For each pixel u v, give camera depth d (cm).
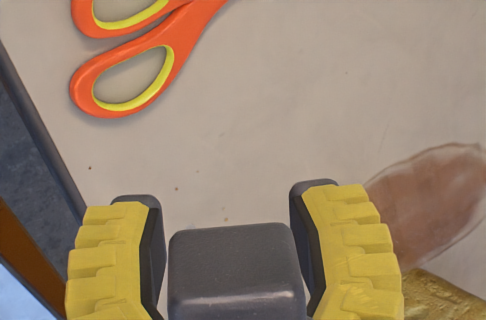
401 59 58.9
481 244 71.5
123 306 23.5
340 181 60.9
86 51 47.7
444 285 66.0
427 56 59.9
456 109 63.5
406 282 67.1
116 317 23.0
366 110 59.3
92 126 49.8
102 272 24.8
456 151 65.4
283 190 58.7
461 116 64.1
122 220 27.1
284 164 57.8
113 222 27.1
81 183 51.0
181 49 49.5
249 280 17.5
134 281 24.5
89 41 47.5
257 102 54.6
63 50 47.0
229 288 17.3
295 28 53.7
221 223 57.3
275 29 53.0
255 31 52.4
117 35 47.4
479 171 67.5
